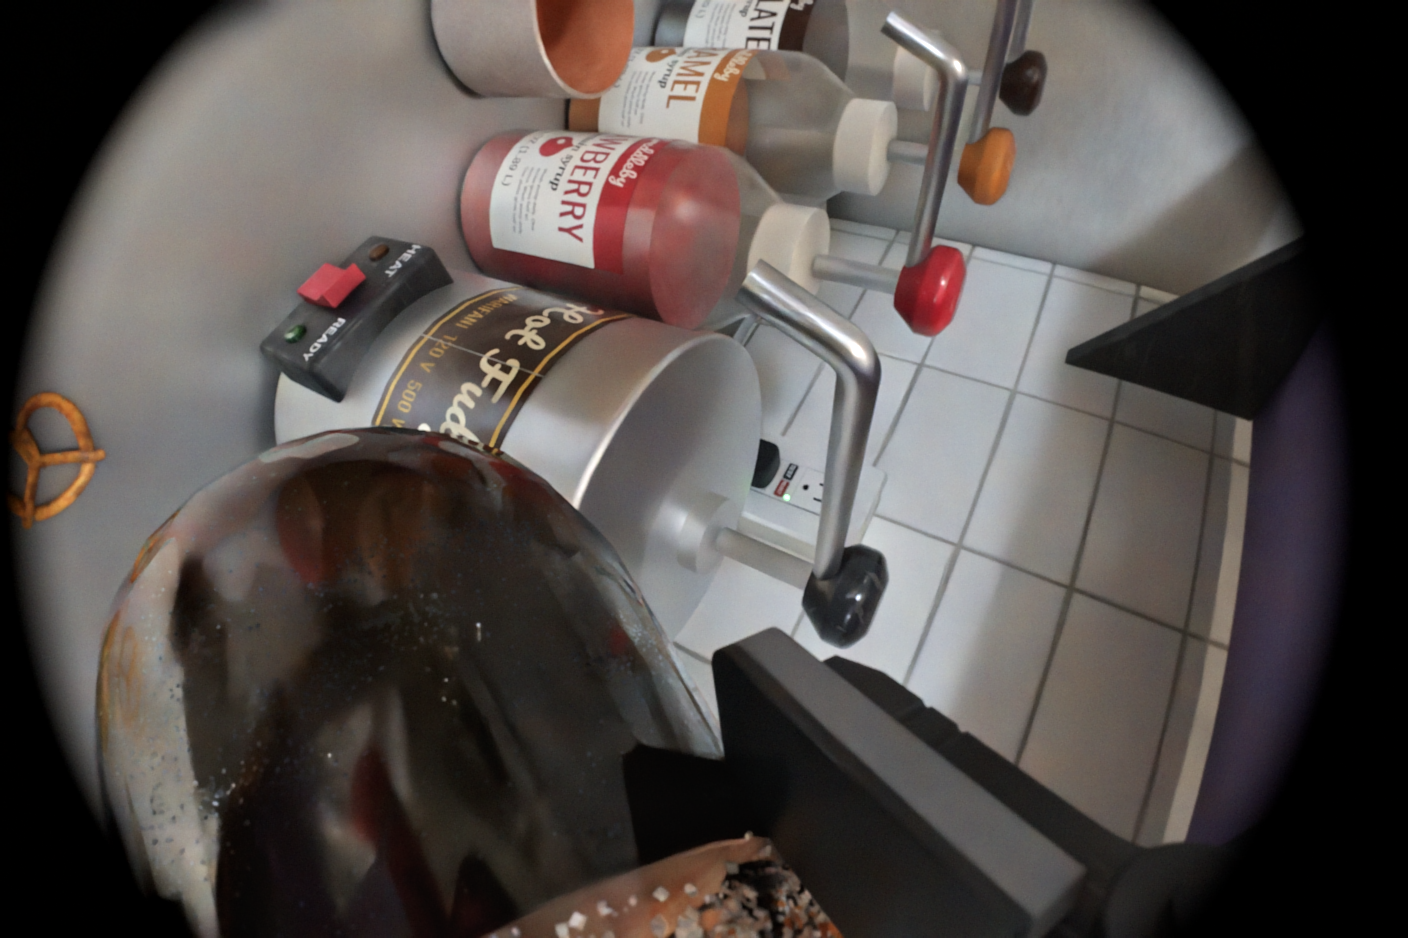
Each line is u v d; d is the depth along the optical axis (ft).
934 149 0.680
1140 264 1.598
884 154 1.082
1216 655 1.097
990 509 1.380
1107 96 1.298
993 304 1.708
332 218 0.905
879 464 1.506
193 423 0.826
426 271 0.842
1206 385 1.288
